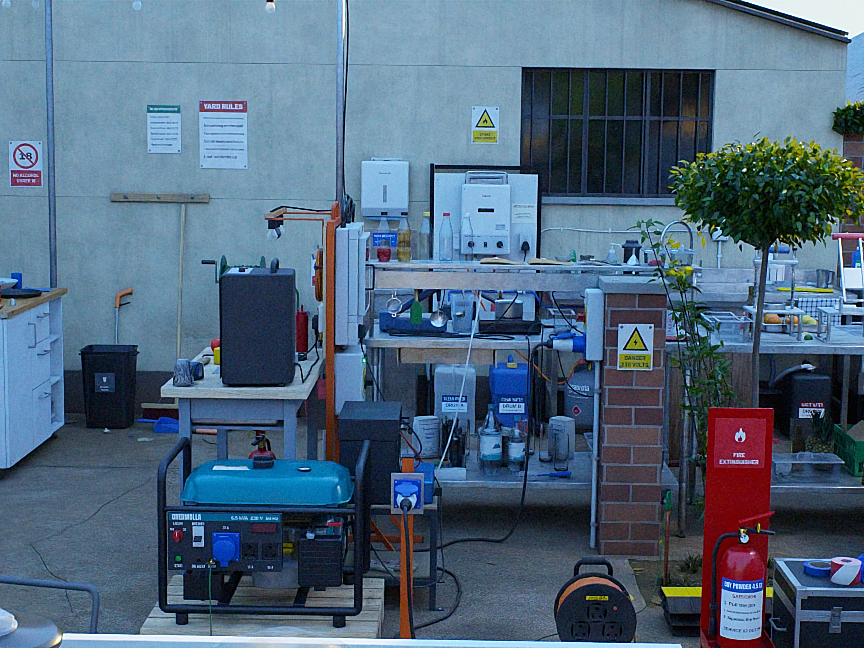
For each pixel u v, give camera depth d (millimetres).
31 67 9291
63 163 9365
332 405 6133
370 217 9304
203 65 9275
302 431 9088
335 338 6139
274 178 9359
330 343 6100
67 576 6126
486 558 6461
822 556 6559
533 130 9393
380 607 5377
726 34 9209
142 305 9473
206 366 6128
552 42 9229
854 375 8973
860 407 8909
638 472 6488
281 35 9246
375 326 7118
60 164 9366
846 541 6804
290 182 9361
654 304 6394
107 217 9404
